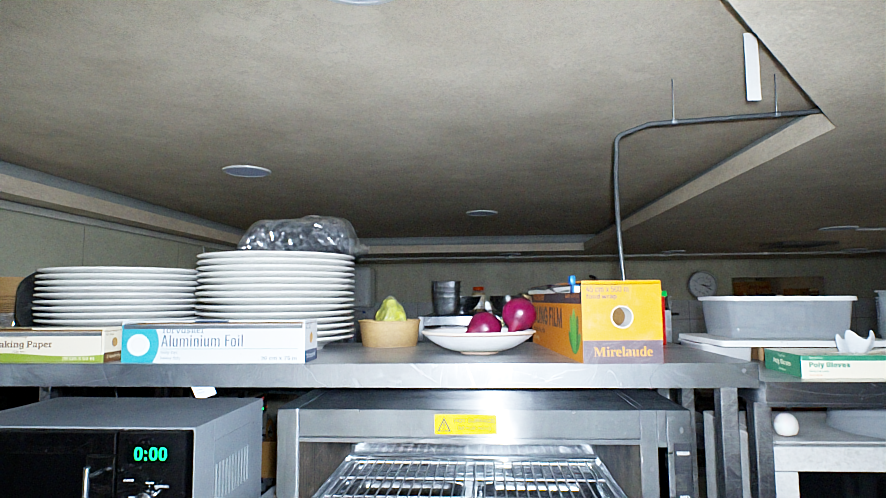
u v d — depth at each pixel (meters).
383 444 1.428
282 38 1.234
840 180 2.053
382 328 1.307
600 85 1.524
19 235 2.377
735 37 1.248
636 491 1.022
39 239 2.485
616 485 1.158
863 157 1.713
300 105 1.660
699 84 1.523
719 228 3.469
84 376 1.017
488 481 1.374
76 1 1.073
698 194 2.310
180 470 1.053
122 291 1.196
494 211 3.690
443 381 0.971
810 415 1.286
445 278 6.583
